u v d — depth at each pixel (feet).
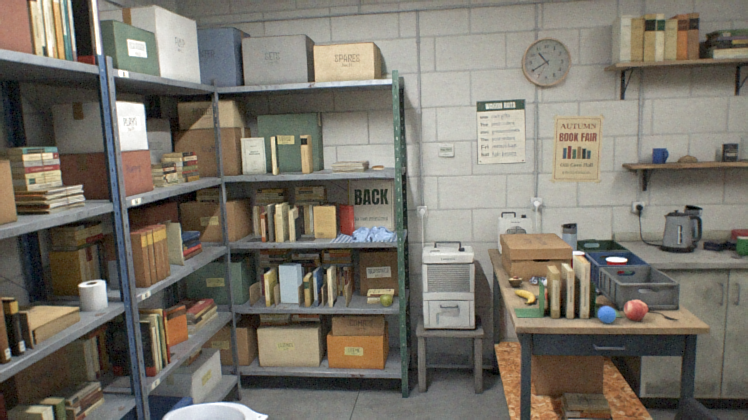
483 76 11.769
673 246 10.608
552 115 11.712
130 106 8.318
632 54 10.555
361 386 12.133
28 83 7.880
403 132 12.111
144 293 8.101
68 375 7.707
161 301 11.506
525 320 7.658
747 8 10.907
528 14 11.461
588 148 11.709
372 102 12.157
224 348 12.145
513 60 11.640
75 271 7.987
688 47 10.435
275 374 11.847
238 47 11.298
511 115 11.799
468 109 11.914
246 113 12.557
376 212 12.299
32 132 7.947
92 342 8.372
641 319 7.501
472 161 12.081
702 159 11.457
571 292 7.567
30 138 7.906
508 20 11.529
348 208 11.768
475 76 11.790
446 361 12.864
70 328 6.644
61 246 8.081
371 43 10.687
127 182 8.149
